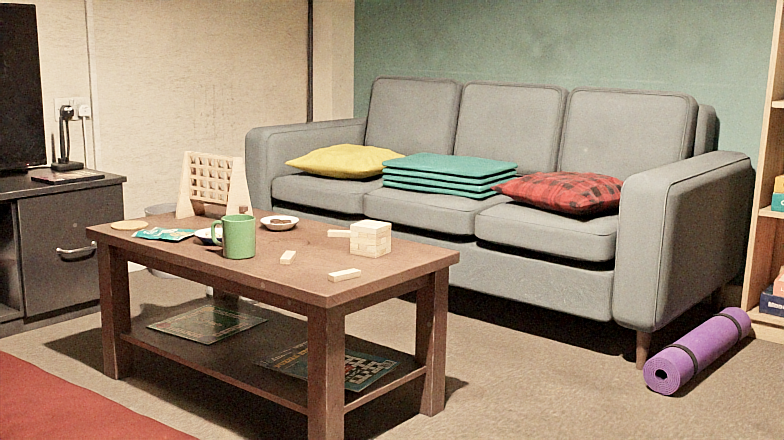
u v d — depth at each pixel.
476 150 3.310
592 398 2.286
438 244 2.835
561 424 2.127
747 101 2.945
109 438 1.991
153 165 3.425
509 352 2.608
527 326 2.848
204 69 3.556
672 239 2.354
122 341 2.333
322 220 3.167
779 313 2.730
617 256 2.419
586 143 3.015
